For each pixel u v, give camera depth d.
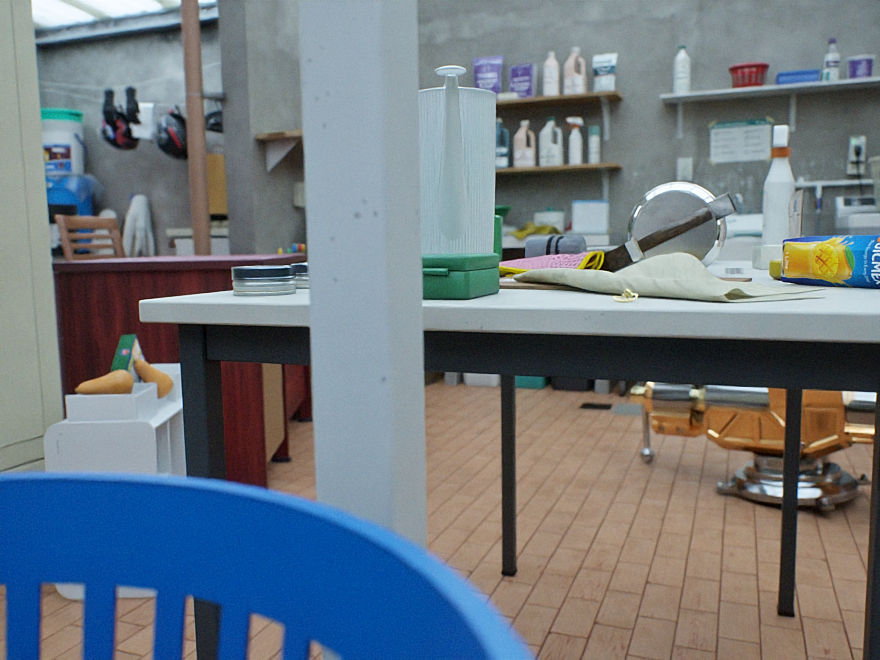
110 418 1.755
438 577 0.236
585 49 4.387
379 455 0.423
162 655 0.331
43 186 2.030
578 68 4.350
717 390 2.525
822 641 1.561
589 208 4.032
